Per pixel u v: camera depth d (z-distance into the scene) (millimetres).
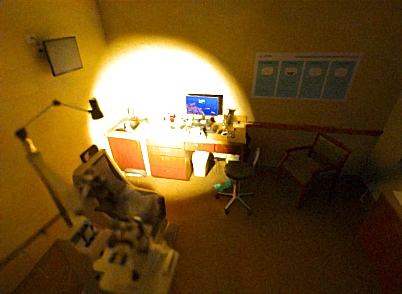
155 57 3123
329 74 2736
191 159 3639
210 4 2626
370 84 2696
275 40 2674
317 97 2914
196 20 2752
